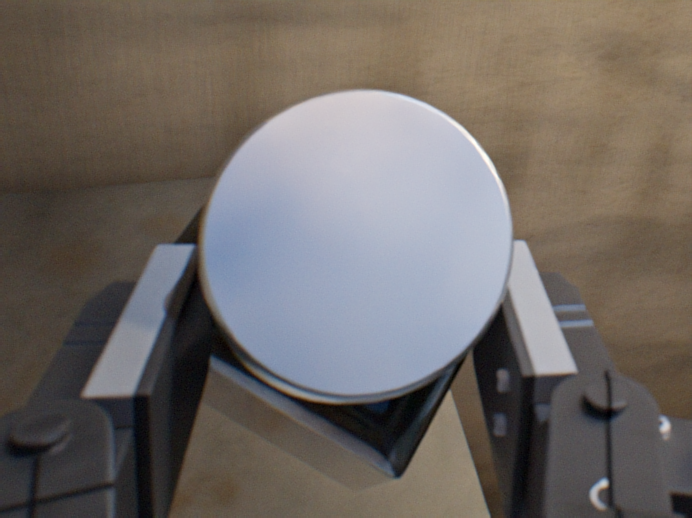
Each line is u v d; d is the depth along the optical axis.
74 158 0.532
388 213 0.107
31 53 0.488
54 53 0.493
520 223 0.714
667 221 0.785
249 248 0.100
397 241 0.106
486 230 0.110
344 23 0.555
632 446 0.084
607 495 0.077
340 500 0.378
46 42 0.488
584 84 0.660
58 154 0.527
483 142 0.652
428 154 0.111
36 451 0.074
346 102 0.110
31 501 0.069
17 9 0.472
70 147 0.527
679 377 0.936
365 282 0.103
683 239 0.809
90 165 0.539
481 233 0.110
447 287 0.106
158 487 0.091
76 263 0.469
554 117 0.666
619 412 0.088
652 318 0.858
